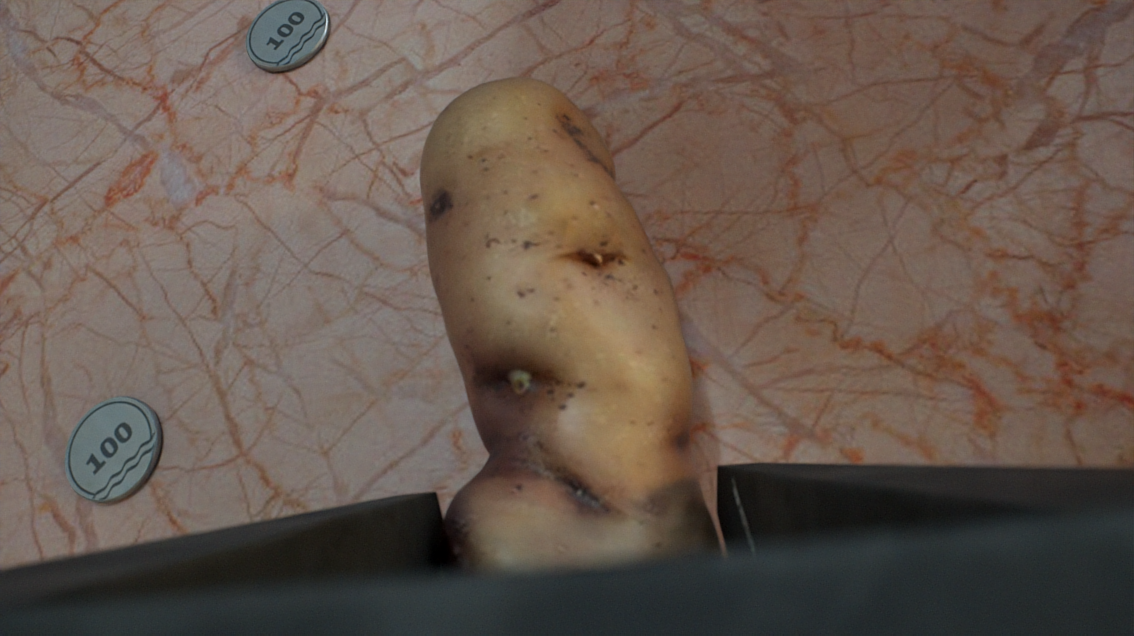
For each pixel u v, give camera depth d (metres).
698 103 0.167
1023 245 0.143
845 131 0.158
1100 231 0.141
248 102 0.191
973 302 0.141
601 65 0.175
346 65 0.189
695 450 0.142
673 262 0.155
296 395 0.161
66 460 0.164
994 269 0.143
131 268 0.180
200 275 0.176
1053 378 0.134
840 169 0.155
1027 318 0.138
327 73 0.189
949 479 0.052
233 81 0.195
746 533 0.098
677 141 0.164
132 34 0.208
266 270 0.173
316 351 0.163
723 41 0.171
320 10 0.194
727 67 0.168
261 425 0.160
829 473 0.071
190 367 0.168
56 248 0.187
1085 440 0.130
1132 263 0.138
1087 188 0.144
